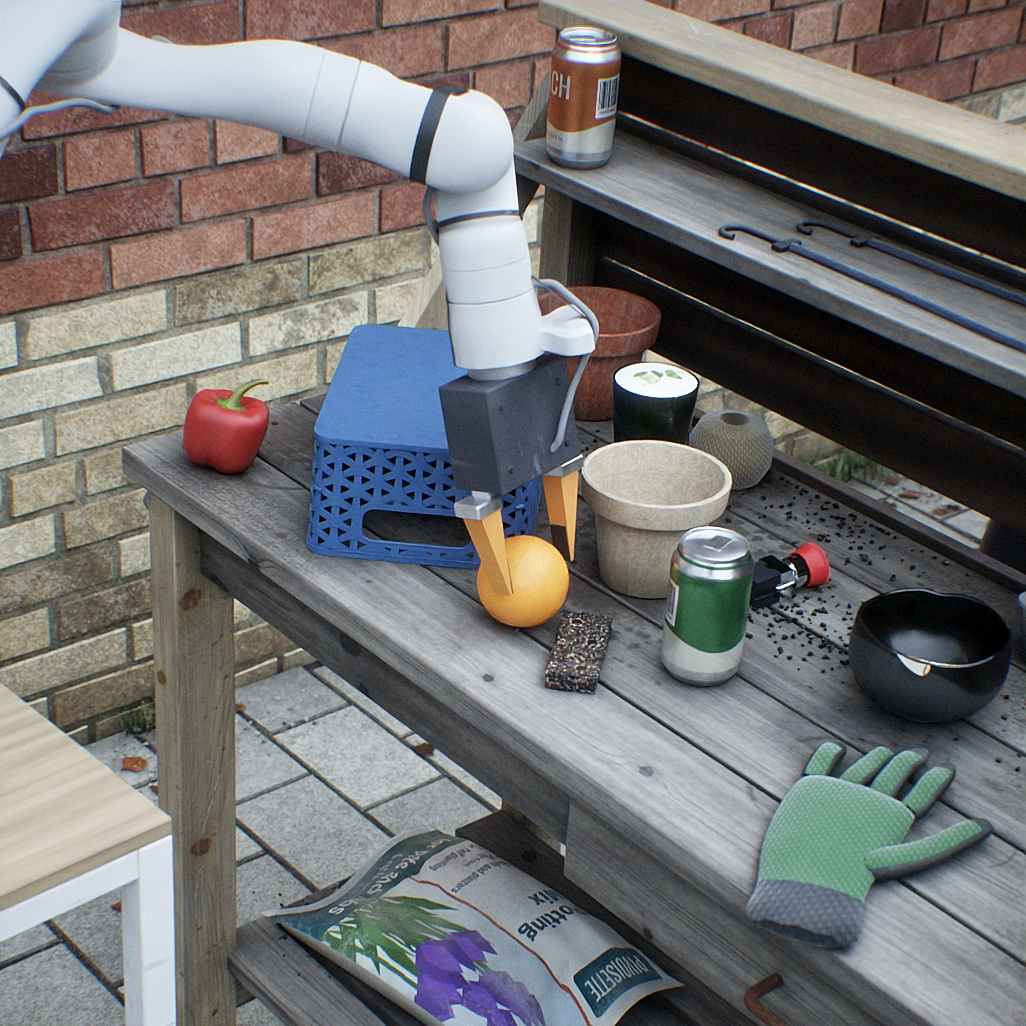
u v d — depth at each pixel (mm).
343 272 3070
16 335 2761
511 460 1651
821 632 1778
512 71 3116
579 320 1641
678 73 1977
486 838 2546
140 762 3098
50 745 1522
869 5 3574
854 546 1916
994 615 1666
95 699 3117
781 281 1825
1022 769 1617
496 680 1681
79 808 1458
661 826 1523
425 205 1636
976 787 1592
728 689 1691
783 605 1810
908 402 1959
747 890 1465
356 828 2992
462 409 1643
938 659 1707
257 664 3309
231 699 2161
